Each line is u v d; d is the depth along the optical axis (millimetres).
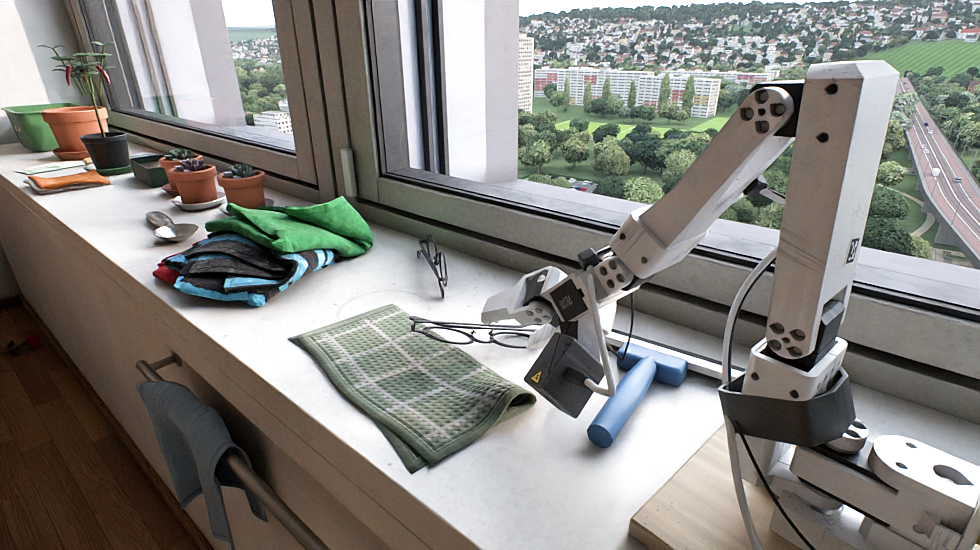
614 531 322
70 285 1177
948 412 422
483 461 376
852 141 222
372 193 851
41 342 1820
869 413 422
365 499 401
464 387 449
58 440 1371
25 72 1558
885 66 237
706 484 338
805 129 233
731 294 510
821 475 280
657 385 458
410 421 410
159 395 639
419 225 795
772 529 306
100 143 1161
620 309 587
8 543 1091
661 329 546
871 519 272
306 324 559
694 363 463
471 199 714
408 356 497
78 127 1318
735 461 295
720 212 319
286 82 915
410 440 391
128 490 1217
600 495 348
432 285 647
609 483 357
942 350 413
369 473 381
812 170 235
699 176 277
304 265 617
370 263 712
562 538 318
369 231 745
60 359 1722
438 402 433
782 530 301
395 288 640
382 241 790
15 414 1468
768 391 279
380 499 383
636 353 471
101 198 1014
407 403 431
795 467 290
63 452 1331
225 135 1175
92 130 1341
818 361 274
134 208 952
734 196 307
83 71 1133
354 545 506
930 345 417
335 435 402
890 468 255
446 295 621
